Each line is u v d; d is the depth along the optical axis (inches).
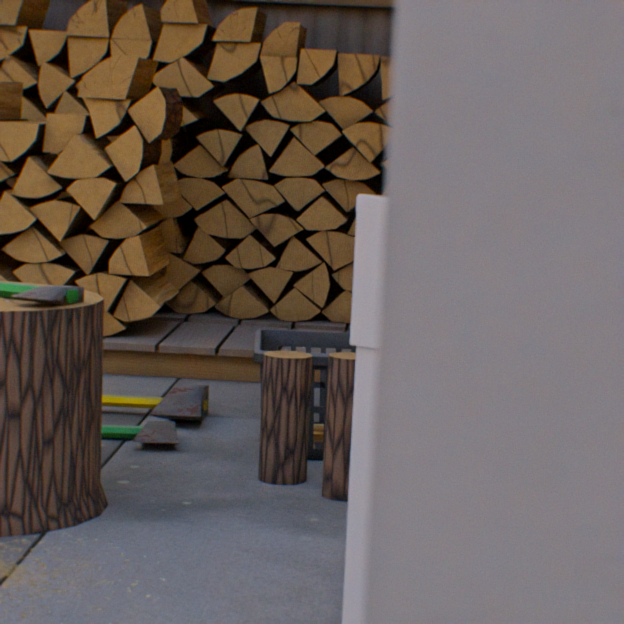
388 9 194.38
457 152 23.91
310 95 180.39
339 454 114.50
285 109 177.93
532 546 24.54
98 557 98.37
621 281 23.92
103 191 158.67
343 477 114.64
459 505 24.56
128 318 161.92
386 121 196.28
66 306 104.18
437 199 24.02
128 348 159.45
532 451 24.36
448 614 24.79
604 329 24.03
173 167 171.89
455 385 24.34
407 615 24.85
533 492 24.43
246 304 180.51
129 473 120.25
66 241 162.00
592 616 24.59
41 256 160.88
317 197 197.74
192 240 181.55
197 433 135.56
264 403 118.93
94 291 160.38
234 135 178.41
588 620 24.60
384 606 24.86
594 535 24.43
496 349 24.22
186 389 141.20
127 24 178.18
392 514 24.67
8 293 106.48
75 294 105.45
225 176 197.77
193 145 197.98
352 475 73.44
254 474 121.78
